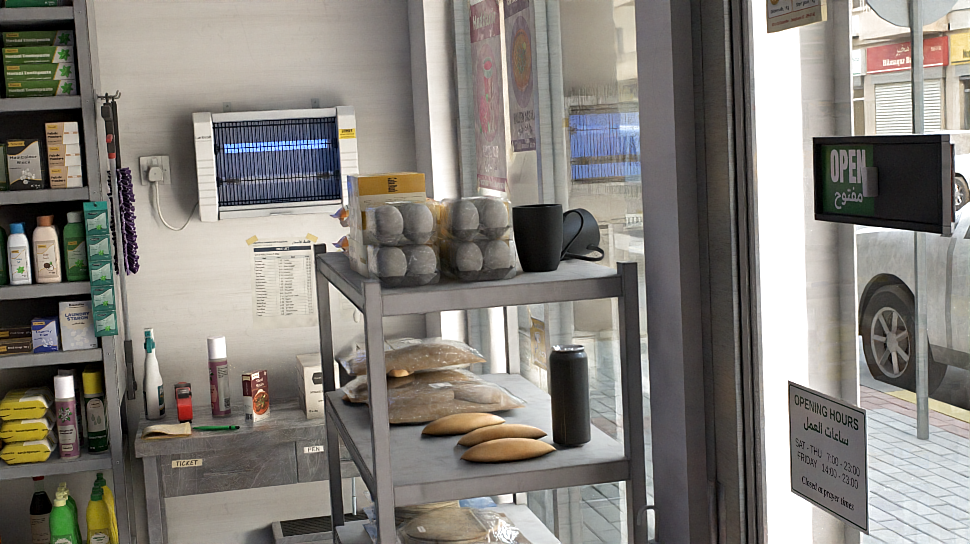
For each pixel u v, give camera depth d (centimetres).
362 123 395.4
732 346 177.4
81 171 348.6
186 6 380.4
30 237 376.5
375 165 397.5
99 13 375.1
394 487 196.6
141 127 380.7
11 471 350.8
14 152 344.4
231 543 398.2
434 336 392.1
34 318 355.5
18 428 351.1
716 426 185.2
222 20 383.1
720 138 176.2
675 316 189.5
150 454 345.8
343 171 383.3
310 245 395.1
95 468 355.8
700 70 181.0
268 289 393.5
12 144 344.1
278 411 376.9
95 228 347.3
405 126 398.5
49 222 349.1
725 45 172.6
